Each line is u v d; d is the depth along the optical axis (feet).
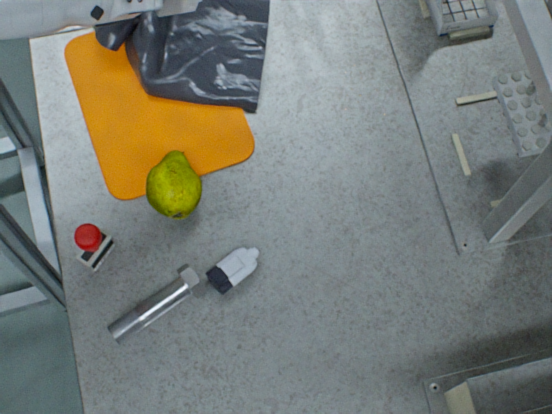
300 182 3.411
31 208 5.787
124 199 3.346
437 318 3.233
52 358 5.878
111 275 3.247
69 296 3.212
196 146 3.436
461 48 3.631
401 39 3.635
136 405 3.077
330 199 3.390
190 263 3.276
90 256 3.154
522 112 3.122
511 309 3.255
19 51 6.732
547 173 2.636
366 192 3.406
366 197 3.398
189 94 3.473
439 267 3.305
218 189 3.388
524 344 3.208
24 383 5.809
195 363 3.140
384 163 3.453
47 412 5.745
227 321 3.201
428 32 3.653
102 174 3.379
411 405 3.112
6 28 2.493
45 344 5.911
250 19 3.599
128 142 3.432
